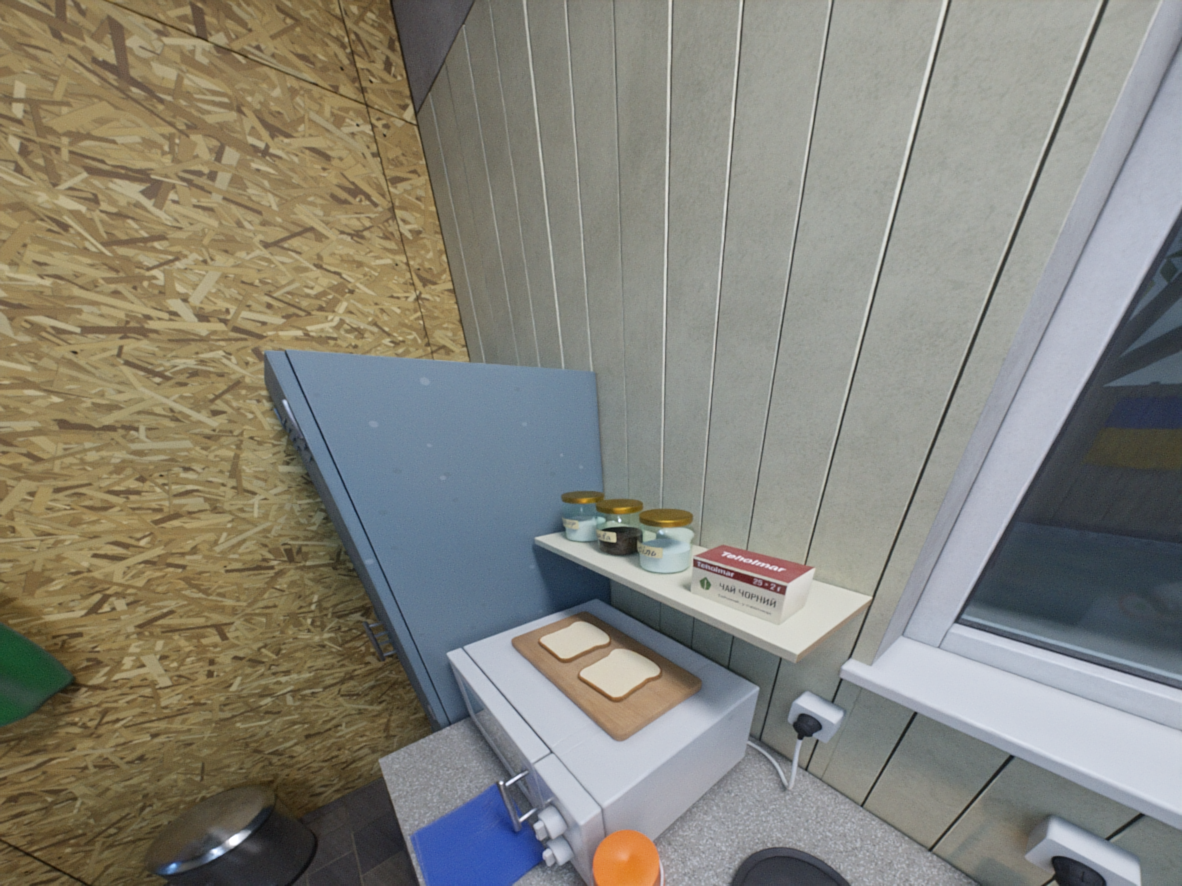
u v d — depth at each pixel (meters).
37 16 0.578
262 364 0.864
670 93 0.467
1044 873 0.484
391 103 0.834
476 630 0.798
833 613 0.471
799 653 0.394
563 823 0.475
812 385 0.469
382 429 0.558
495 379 0.629
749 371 0.522
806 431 0.495
